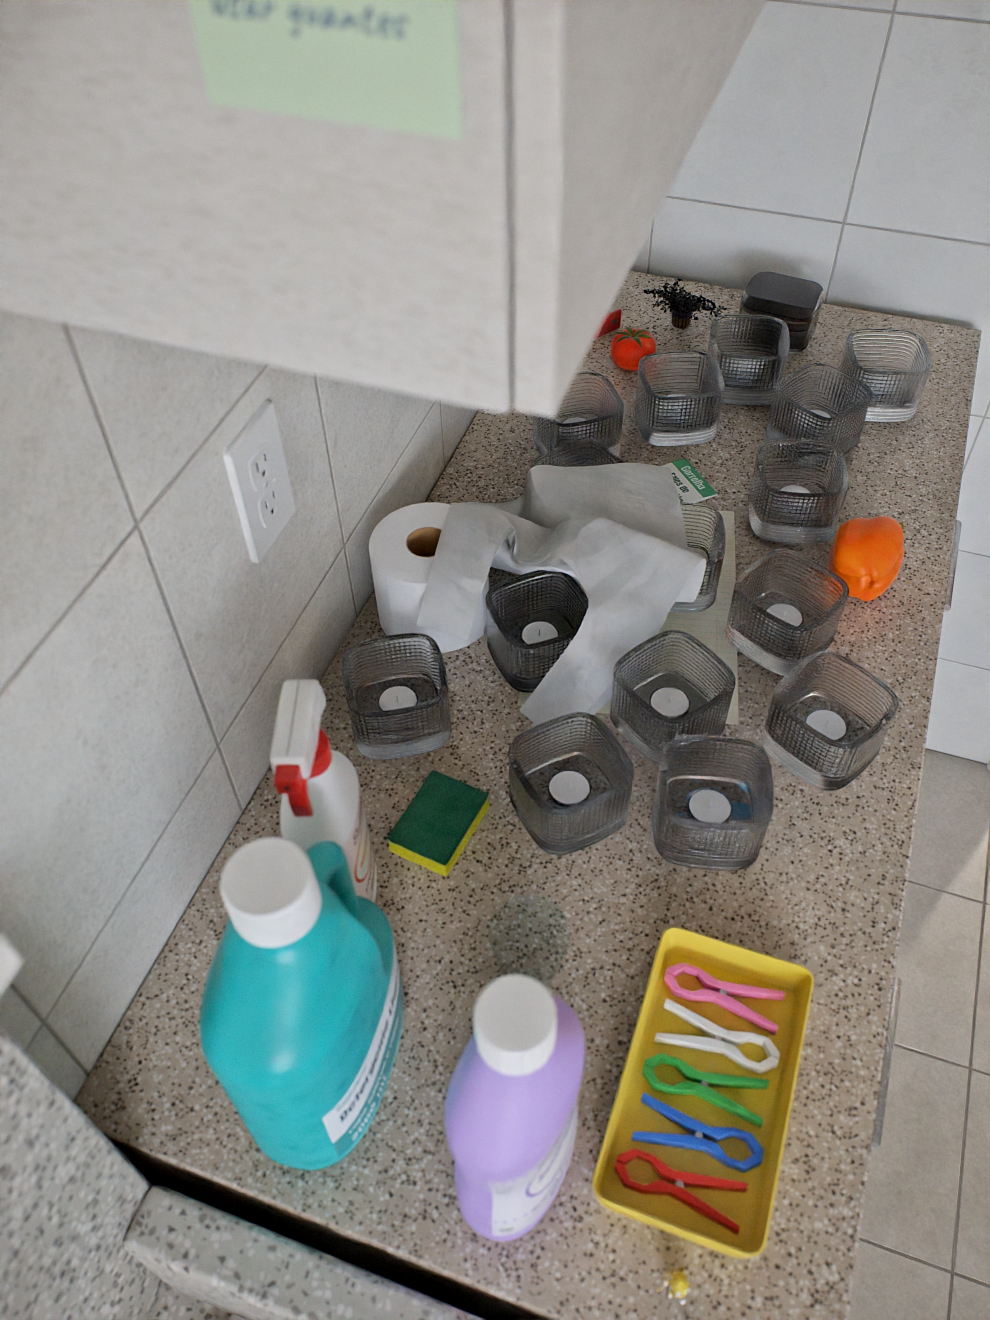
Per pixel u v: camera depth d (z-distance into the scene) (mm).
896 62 1272
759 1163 782
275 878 633
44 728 685
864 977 879
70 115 436
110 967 838
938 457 1280
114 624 729
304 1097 684
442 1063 843
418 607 1055
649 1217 743
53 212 475
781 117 1359
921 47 1252
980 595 1793
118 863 811
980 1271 1538
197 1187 873
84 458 656
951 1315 1505
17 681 649
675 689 1032
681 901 925
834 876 937
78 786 737
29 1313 674
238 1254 762
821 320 1463
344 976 682
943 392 1358
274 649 975
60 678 688
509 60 367
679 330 1456
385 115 388
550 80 362
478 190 398
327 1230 788
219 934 917
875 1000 867
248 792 998
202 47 393
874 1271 1541
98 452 667
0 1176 605
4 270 511
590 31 377
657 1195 776
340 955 683
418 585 1032
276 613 960
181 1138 813
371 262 437
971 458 1615
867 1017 858
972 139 1304
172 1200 786
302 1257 760
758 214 1458
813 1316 730
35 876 715
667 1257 754
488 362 454
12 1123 603
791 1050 833
